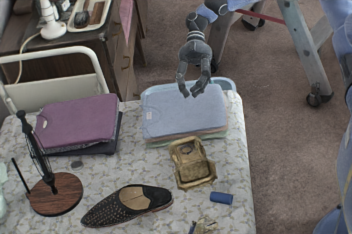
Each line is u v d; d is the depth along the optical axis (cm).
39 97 215.6
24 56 197.5
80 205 174.7
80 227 168.3
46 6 208.7
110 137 184.6
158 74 312.3
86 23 216.4
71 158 191.2
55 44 213.1
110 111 193.3
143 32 308.6
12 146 200.1
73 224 169.4
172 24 347.9
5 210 169.8
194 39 191.1
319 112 270.8
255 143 262.2
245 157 182.3
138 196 172.4
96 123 189.2
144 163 184.0
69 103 201.1
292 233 222.0
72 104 200.1
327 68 294.4
